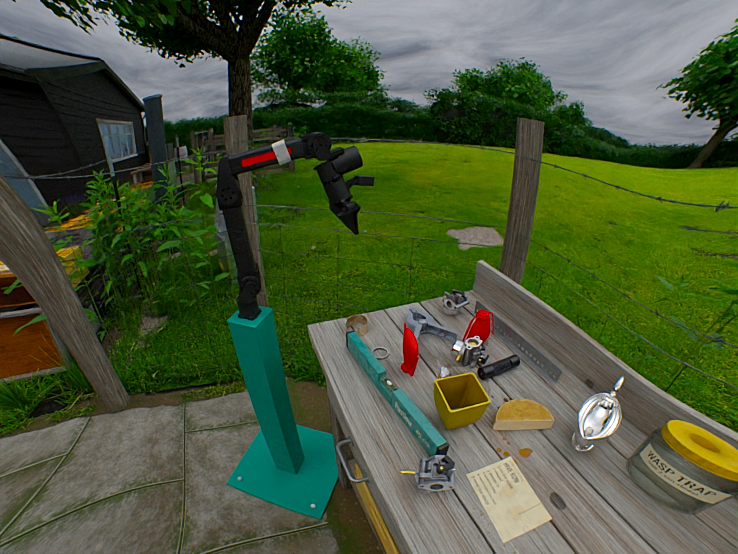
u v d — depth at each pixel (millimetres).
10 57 4427
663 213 5745
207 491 1142
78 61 5398
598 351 649
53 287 1091
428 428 573
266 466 1299
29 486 1116
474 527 421
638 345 1918
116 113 6604
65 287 1137
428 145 14899
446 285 2752
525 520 418
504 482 493
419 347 861
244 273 860
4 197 942
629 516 413
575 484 462
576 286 2709
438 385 636
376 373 716
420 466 500
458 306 948
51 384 1554
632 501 430
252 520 1052
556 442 555
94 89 5694
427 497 484
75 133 4883
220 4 4366
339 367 794
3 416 1347
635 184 9920
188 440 1378
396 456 568
